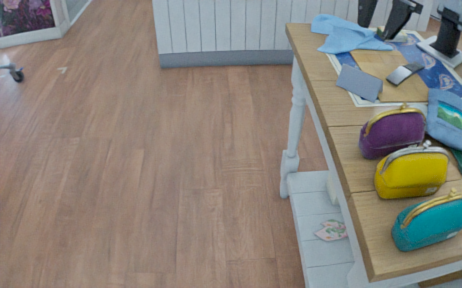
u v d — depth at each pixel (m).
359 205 0.528
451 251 0.448
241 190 1.535
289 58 2.281
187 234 1.367
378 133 0.562
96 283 1.181
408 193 0.521
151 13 3.005
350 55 0.880
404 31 1.022
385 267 0.442
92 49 2.533
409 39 0.979
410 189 0.512
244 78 2.182
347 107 0.714
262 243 1.335
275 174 1.602
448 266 0.557
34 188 1.517
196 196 1.511
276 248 1.316
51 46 2.630
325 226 1.166
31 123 1.883
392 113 0.554
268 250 1.310
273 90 2.087
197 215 1.436
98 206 1.458
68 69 2.326
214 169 1.627
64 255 1.261
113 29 2.786
